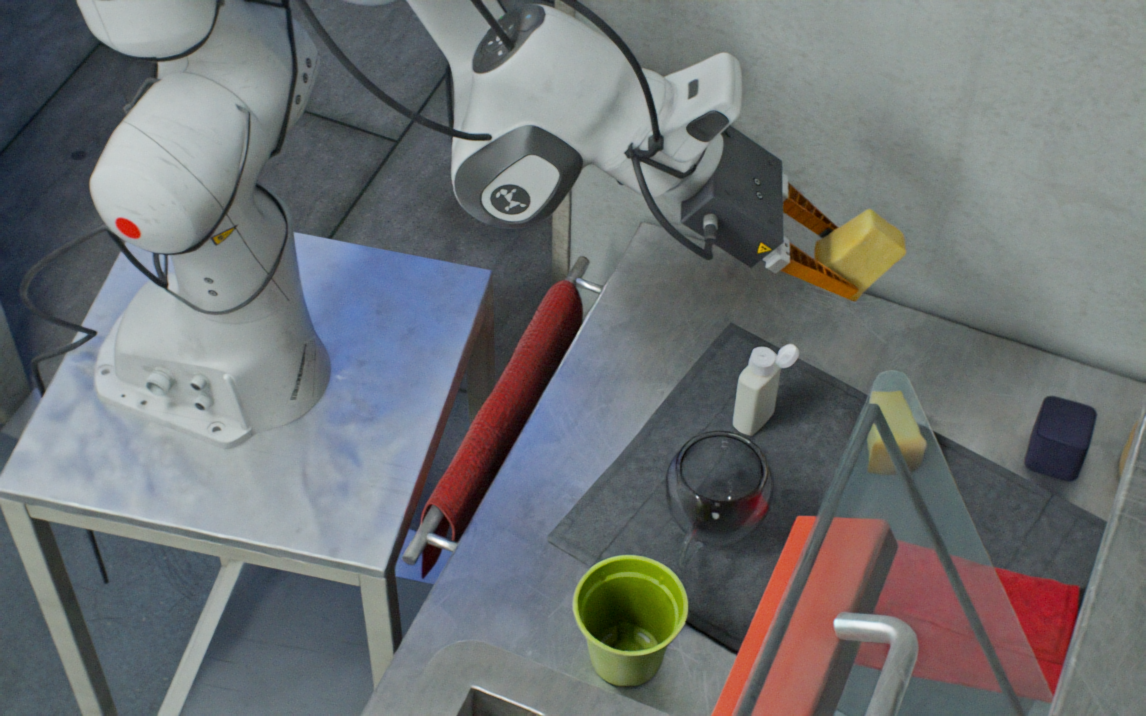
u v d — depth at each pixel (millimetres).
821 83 1684
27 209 3129
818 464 1715
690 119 1437
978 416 1759
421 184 3185
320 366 1794
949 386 1781
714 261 1876
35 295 3011
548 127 1438
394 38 3416
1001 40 1570
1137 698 717
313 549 1691
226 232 1544
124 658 2597
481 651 1282
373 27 3433
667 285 1855
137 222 1474
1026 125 1625
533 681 1268
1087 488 1709
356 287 1890
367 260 1913
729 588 1629
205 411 1773
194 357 1718
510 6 3478
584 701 1260
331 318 1864
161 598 2658
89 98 3299
